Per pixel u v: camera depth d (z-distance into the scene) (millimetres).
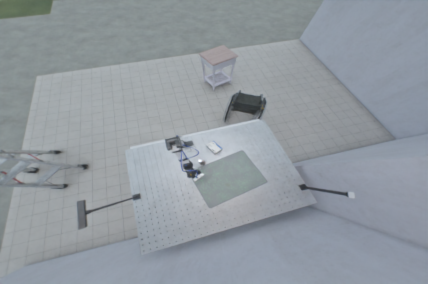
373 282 523
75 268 1174
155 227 975
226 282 676
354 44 2213
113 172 1895
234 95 1750
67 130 2149
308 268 651
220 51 1966
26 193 1781
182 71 2676
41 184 1571
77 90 2472
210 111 2306
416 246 639
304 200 1050
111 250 1386
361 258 640
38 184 1558
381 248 672
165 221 990
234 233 1163
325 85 2552
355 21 2108
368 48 2073
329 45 2563
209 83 2403
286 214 1310
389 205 698
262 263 748
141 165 1151
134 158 1175
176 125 2196
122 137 2107
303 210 1315
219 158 1179
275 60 2816
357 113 2306
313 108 2342
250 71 2686
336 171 931
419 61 1680
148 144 1230
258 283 630
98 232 1616
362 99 2361
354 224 914
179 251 1070
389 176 656
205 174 1122
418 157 544
